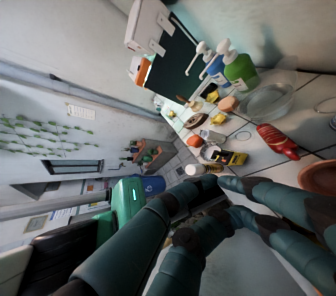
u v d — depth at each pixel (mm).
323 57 223
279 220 61
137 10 284
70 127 1112
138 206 284
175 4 314
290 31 212
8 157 1223
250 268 396
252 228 65
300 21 188
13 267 163
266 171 306
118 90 928
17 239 2111
